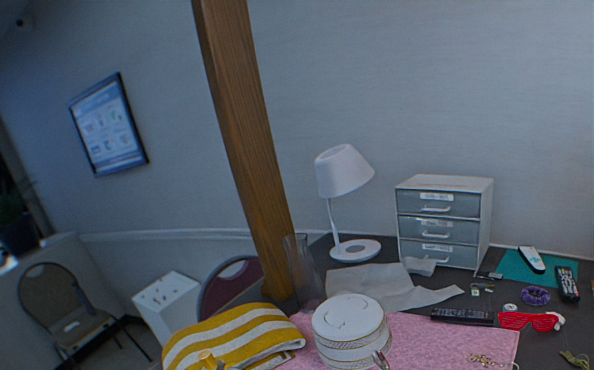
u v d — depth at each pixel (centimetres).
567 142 89.4
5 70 99.6
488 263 107.0
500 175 102.5
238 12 47.5
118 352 221.3
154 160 130.8
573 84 77.7
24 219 150.7
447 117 94.0
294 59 89.7
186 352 63.1
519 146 94.4
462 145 99.1
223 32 46.9
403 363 69.9
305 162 116.6
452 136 97.8
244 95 58.1
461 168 104.4
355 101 96.7
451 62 82.1
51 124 125.2
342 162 87.4
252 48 54.7
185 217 151.9
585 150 89.3
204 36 44.7
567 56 73.0
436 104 92.0
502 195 106.9
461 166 104.0
